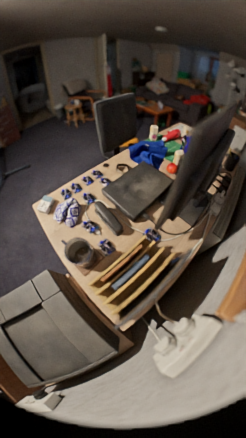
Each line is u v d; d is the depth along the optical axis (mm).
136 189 580
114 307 302
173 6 700
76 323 253
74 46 2418
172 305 422
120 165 730
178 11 799
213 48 2183
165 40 2700
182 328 161
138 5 798
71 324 248
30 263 960
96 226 496
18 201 1429
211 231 514
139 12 1007
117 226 464
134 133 1264
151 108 2407
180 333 157
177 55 3466
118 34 2381
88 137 2389
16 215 1295
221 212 575
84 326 249
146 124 2758
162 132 1013
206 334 120
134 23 1501
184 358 90
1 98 1754
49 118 3207
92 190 629
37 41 1760
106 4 772
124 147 2156
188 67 4102
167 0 594
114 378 108
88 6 776
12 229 1171
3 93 2000
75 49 2492
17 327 201
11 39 1064
